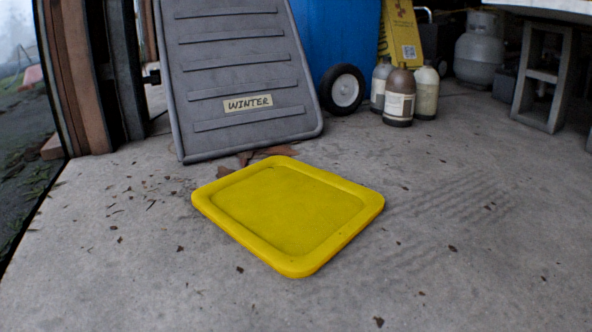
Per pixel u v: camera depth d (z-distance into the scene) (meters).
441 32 1.556
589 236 0.328
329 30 0.955
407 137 0.772
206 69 0.702
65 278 0.336
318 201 0.502
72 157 0.725
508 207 0.444
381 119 0.921
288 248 0.398
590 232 0.336
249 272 0.365
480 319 0.259
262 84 0.742
